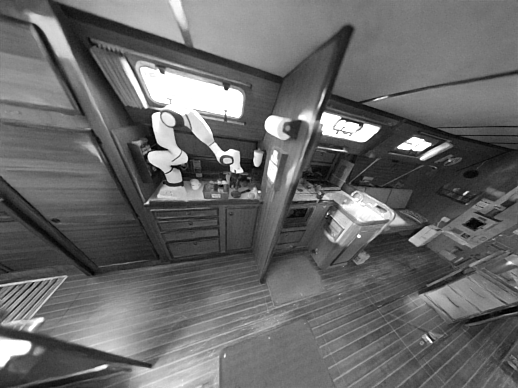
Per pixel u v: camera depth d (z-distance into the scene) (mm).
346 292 1603
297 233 1760
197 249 1472
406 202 2877
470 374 1186
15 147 665
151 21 541
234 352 1048
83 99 640
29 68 545
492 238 2010
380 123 1316
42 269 1204
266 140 1185
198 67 743
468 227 2086
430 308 1620
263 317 1264
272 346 1112
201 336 1091
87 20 556
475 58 474
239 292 1403
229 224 1379
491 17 339
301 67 666
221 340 1092
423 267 2165
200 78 785
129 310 1143
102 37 603
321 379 1012
